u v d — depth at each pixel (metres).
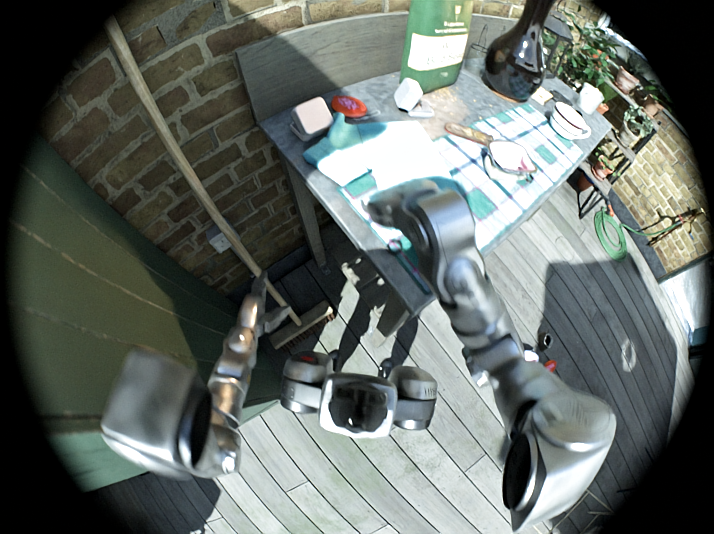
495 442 1.009
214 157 0.579
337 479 0.962
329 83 0.566
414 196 0.264
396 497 0.923
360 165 0.455
